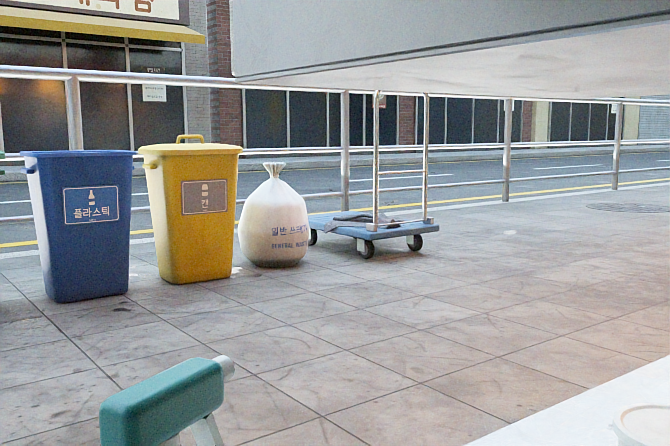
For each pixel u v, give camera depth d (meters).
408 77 0.442
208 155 2.527
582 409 0.861
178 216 2.501
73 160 2.221
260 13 0.448
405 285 2.543
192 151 2.468
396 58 0.341
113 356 1.752
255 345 1.835
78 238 2.278
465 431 1.305
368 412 1.394
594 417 0.837
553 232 3.859
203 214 2.561
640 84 0.528
